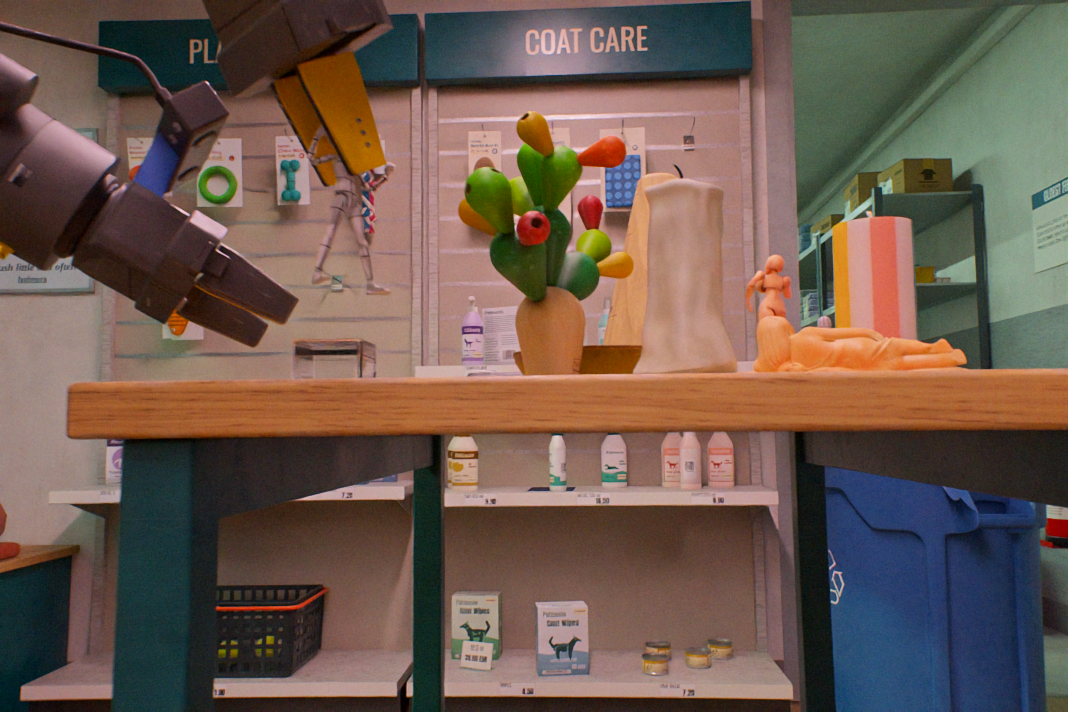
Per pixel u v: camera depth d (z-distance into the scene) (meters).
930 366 0.687
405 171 2.839
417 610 1.325
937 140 4.664
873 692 2.225
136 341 2.839
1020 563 2.163
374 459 0.974
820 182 6.773
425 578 1.328
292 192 2.736
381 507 2.755
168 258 0.584
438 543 1.331
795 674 2.668
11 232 0.579
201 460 0.519
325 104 0.483
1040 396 0.468
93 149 0.600
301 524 2.764
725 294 2.754
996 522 2.057
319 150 0.513
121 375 2.832
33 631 2.617
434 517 1.335
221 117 0.611
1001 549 2.162
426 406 0.484
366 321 2.806
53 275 2.878
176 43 2.830
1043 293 3.618
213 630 0.534
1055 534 3.231
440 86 2.881
